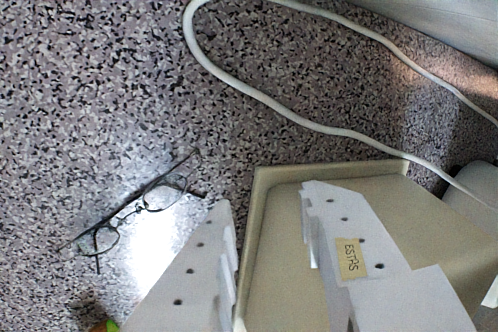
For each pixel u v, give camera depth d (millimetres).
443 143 387
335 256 78
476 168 392
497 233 340
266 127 280
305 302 242
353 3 274
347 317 57
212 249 88
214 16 229
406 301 52
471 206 370
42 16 182
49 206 230
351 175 327
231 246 100
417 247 230
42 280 248
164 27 219
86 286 267
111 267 270
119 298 285
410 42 308
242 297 331
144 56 221
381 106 321
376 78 306
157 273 291
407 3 199
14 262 232
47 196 227
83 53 203
